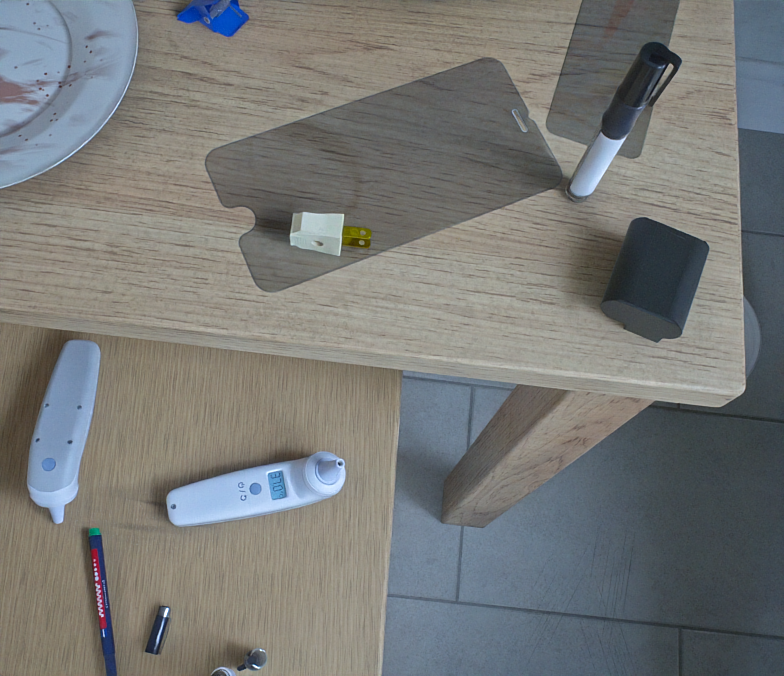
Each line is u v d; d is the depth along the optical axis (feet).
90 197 1.761
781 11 4.085
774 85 4.501
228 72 1.874
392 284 1.750
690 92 1.946
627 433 4.266
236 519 2.503
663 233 1.709
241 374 2.671
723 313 1.784
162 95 1.845
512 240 1.800
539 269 1.785
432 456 4.160
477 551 4.037
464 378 4.292
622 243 1.748
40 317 1.708
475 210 1.814
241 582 2.483
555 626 3.959
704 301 1.790
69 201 1.755
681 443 4.271
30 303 1.683
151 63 1.867
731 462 4.260
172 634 2.427
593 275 1.789
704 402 1.793
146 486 2.546
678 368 1.740
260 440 2.613
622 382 1.730
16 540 2.473
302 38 1.915
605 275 1.791
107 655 2.367
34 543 2.474
